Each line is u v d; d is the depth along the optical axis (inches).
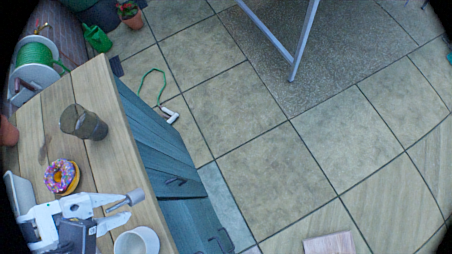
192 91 63.58
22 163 22.38
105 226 11.90
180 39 70.39
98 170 21.12
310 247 46.74
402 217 47.22
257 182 53.57
